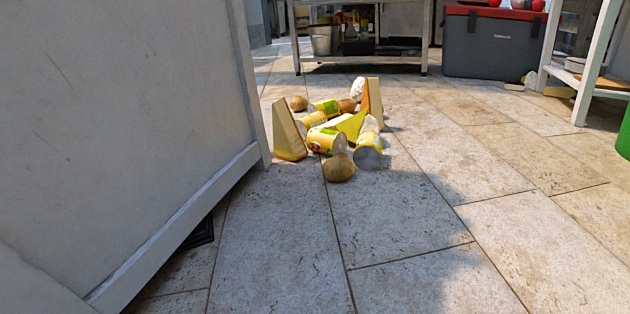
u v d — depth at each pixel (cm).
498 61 165.1
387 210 66.1
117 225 37.8
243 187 74.3
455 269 51.8
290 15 163.4
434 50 280.7
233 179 66.4
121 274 37.3
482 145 94.2
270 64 234.6
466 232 59.9
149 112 41.9
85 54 31.8
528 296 46.2
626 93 104.0
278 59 255.8
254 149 74.6
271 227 61.2
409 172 79.8
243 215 64.5
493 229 60.5
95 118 33.6
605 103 145.9
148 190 43.3
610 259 51.9
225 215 65.0
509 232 59.6
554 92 146.8
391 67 201.5
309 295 47.1
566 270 50.3
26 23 27.4
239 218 63.6
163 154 45.9
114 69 35.3
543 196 70.2
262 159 79.4
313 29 172.4
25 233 28.1
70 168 31.3
